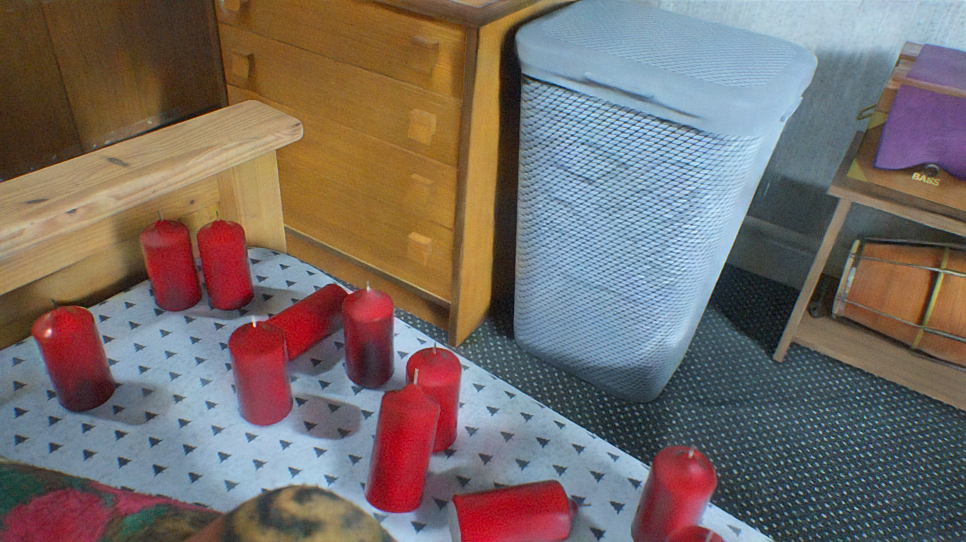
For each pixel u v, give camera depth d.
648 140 1.068
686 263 1.157
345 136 1.370
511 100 1.281
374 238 1.465
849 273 1.432
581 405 1.379
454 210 1.306
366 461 0.649
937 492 1.270
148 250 0.741
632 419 1.359
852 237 1.628
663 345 1.283
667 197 1.100
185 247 0.755
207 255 0.753
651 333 1.267
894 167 1.196
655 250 1.165
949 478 1.298
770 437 1.347
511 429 0.689
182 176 0.801
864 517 1.216
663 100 1.009
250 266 0.865
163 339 0.757
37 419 0.661
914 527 1.207
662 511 0.551
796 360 1.529
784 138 1.606
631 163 1.106
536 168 1.219
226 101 1.511
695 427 1.354
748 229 1.737
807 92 1.534
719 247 1.171
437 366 0.616
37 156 1.775
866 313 1.437
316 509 0.412
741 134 0.995
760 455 1.310
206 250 0.750
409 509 0.587
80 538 0.513
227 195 0.922
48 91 1.739
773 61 1.079
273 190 0.957
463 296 1.422
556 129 1.153
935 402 1.455
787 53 1.116
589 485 0.642
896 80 1.153
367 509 0.609
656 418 1.366
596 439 0.692
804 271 1.709
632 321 1.273
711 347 1.543
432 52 1.147
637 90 1.014
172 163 0.799
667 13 1.248
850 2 1.413
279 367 0.642
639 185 1.118
